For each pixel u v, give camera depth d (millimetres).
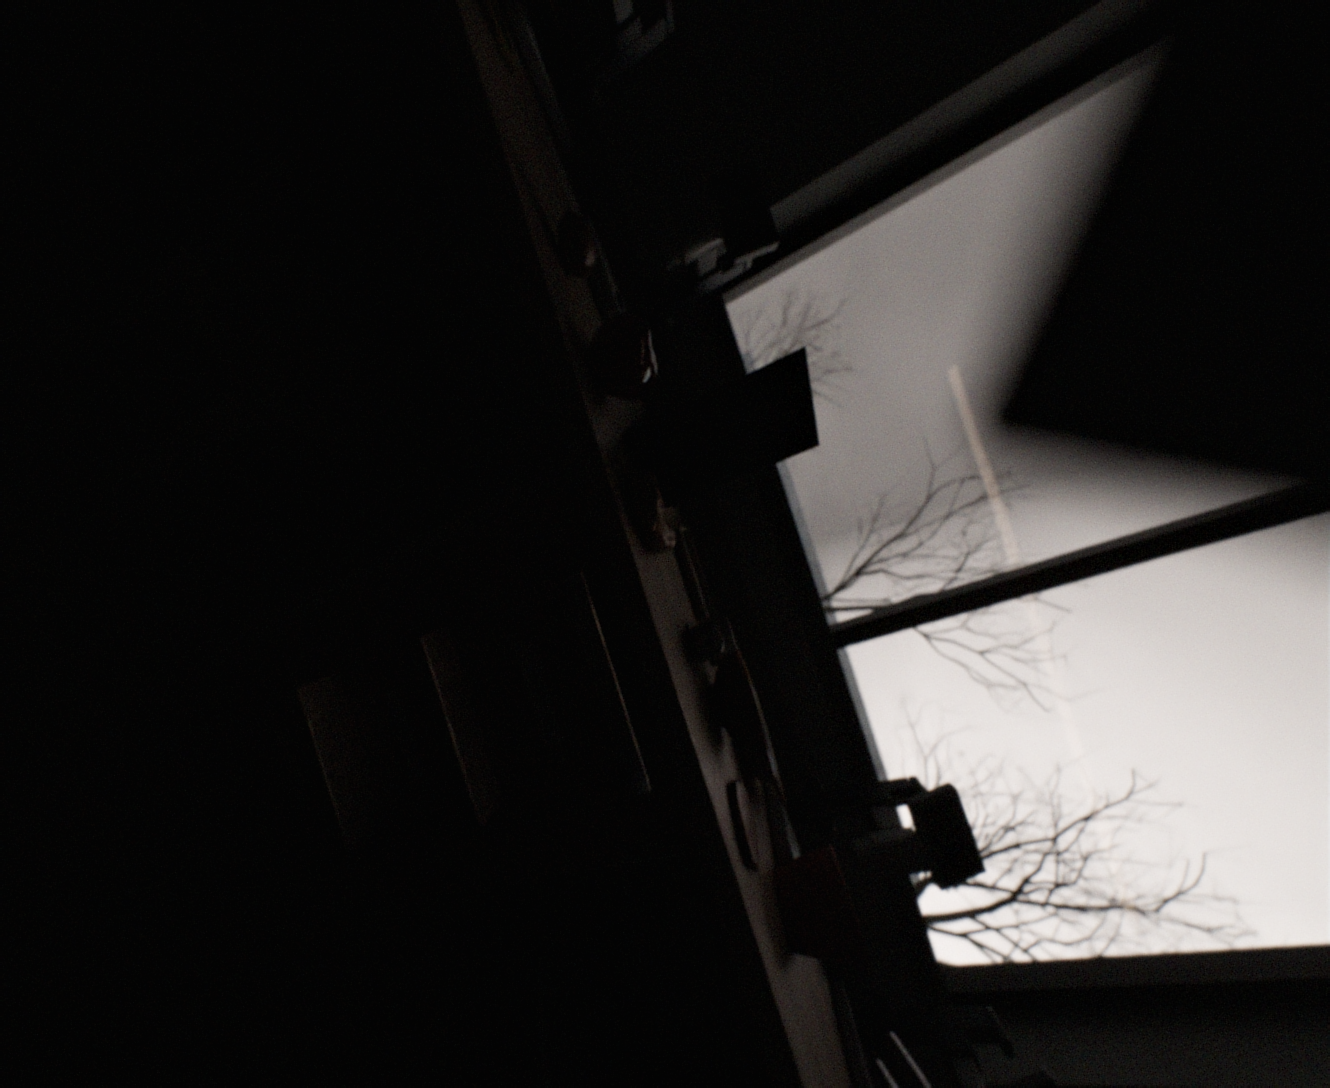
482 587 342
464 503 1031
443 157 974
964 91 696
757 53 769
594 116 813
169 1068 360
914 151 791
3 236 420
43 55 499
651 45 649
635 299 872
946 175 830
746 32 772
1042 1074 523
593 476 275
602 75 662
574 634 322
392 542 790
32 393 405
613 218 871
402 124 884
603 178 870
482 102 275
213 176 666
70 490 410
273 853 474
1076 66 733
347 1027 490
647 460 393
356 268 731
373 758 394
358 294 917
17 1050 300
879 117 723
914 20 698
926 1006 822
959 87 688
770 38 761
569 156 887
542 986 465
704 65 797
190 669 454
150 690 420
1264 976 767
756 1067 937
